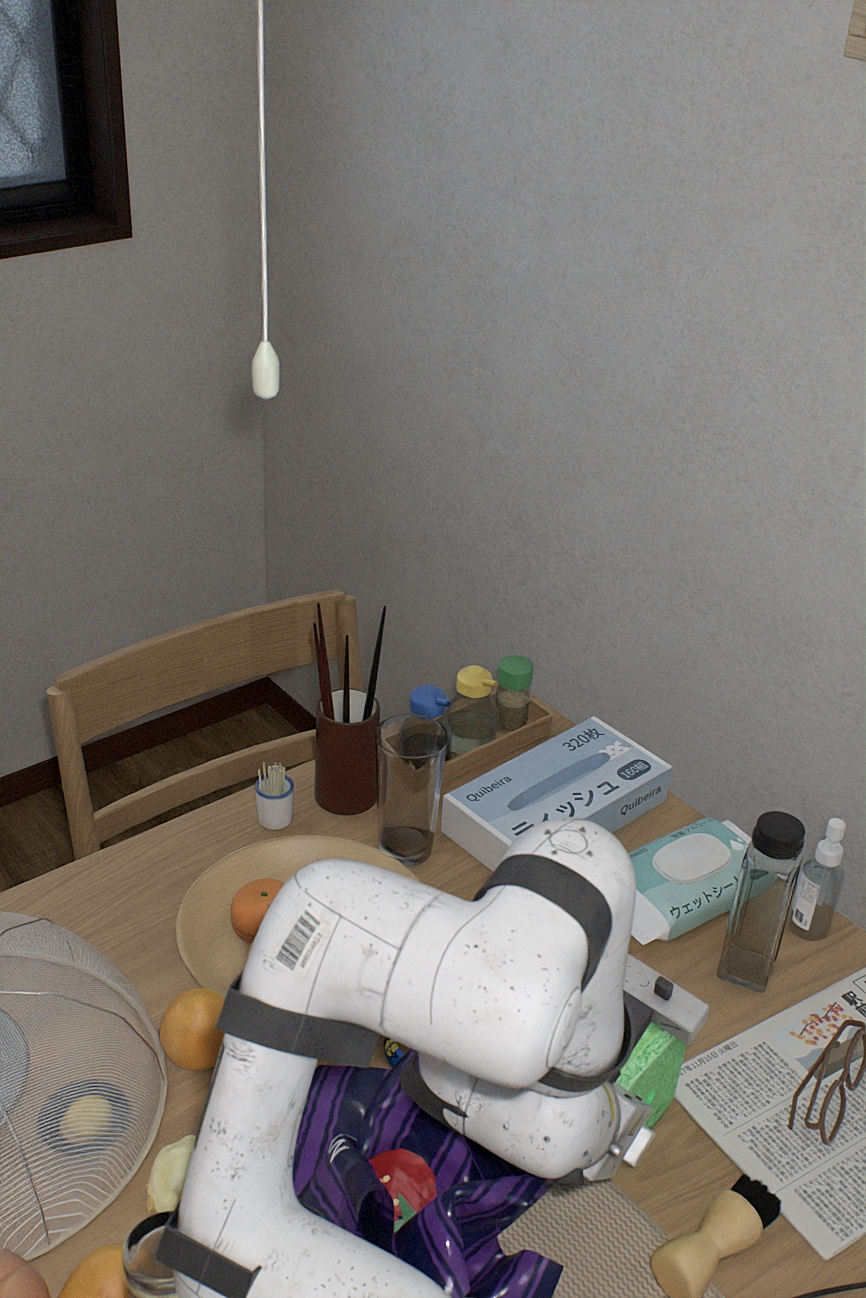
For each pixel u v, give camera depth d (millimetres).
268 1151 747
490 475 2020
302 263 2234
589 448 1835
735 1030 1254
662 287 1646
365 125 1995
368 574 2372
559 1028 681
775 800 1766
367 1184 966
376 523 2302
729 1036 1248
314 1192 1022
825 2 1364
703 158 1540
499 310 1891
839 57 1371
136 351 2264
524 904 710
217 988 1237
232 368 2398
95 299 2175
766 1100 1183
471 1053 680
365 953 698
